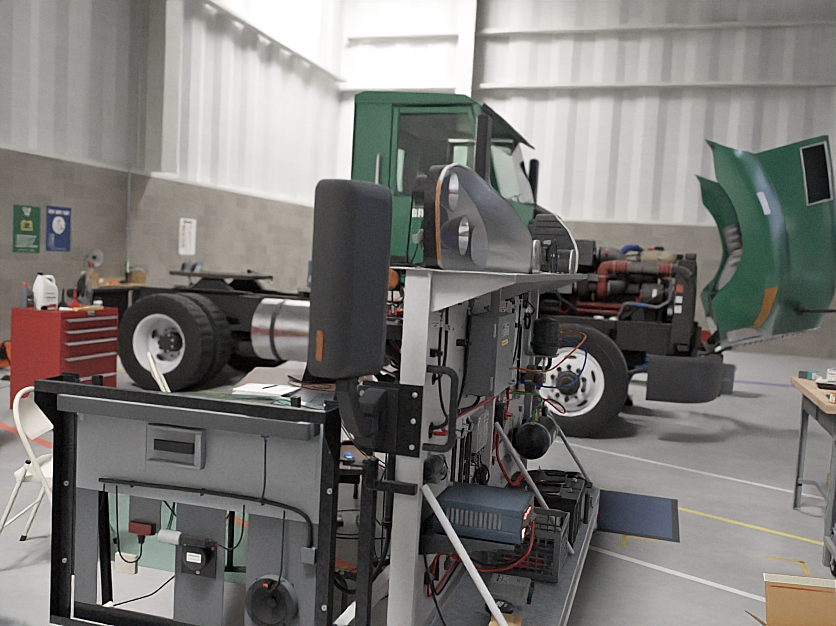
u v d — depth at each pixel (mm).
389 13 18168
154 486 2642
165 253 12343
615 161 16905
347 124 18618
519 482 3711
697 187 16432
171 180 12349
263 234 15288
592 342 7013
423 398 2431
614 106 16823
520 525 2487
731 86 16112
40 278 6363
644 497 5337
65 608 2786
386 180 7598
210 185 13404
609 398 6998
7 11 9272
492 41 17504
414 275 2417
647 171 16699
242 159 14575
